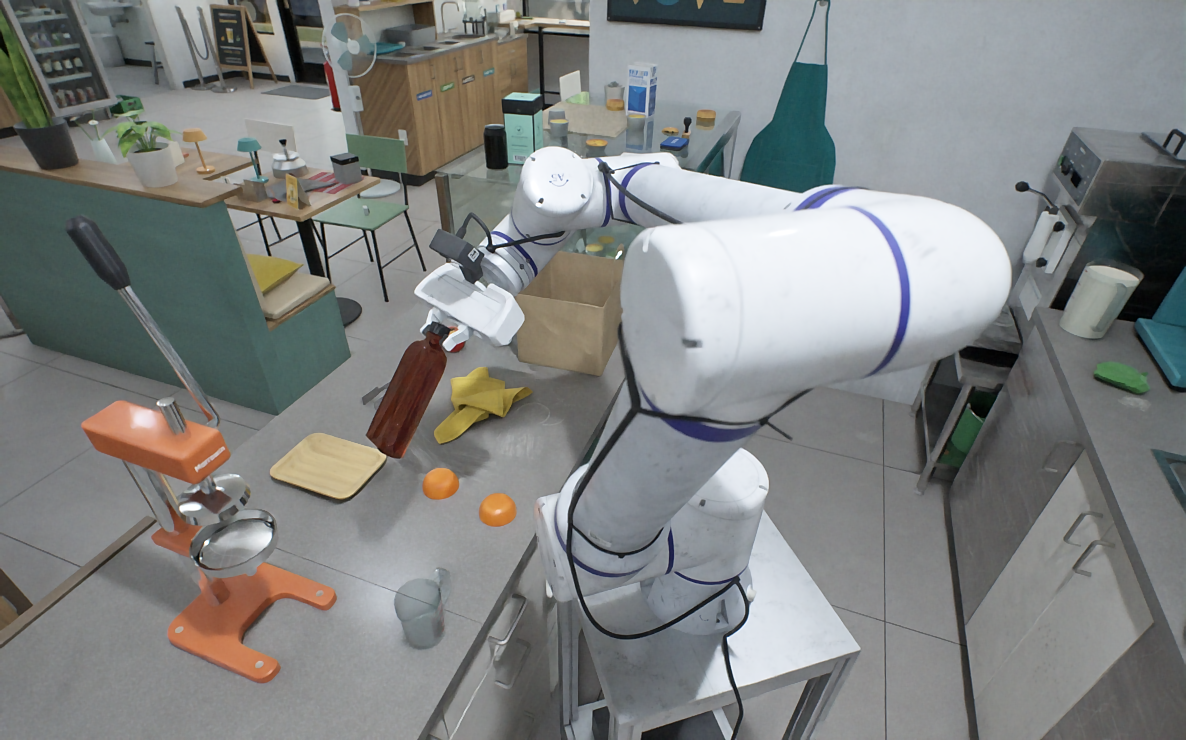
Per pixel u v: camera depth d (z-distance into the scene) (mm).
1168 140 1879
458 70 5401
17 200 2612
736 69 2453
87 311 2905
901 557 2262
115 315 2841
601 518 706
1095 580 1307
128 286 724
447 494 1232
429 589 1065
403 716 894
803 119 2447
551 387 1538
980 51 2157
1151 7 1949
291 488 1249
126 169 2495
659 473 540
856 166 2497
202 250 2375
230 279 2419
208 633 973
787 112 2460
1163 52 1996
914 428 2853
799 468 2626
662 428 478
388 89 4923
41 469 2539
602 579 846
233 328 2582
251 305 2542
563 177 851
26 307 3083
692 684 973
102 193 2394
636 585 1118
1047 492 1606
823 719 1168
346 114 5164
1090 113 2146
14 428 2738
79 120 6857
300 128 6762
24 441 2672
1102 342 1758
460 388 1497
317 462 1301
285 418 1424
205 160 3451
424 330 967
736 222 380
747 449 2716
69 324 3029
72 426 2756
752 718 1790
